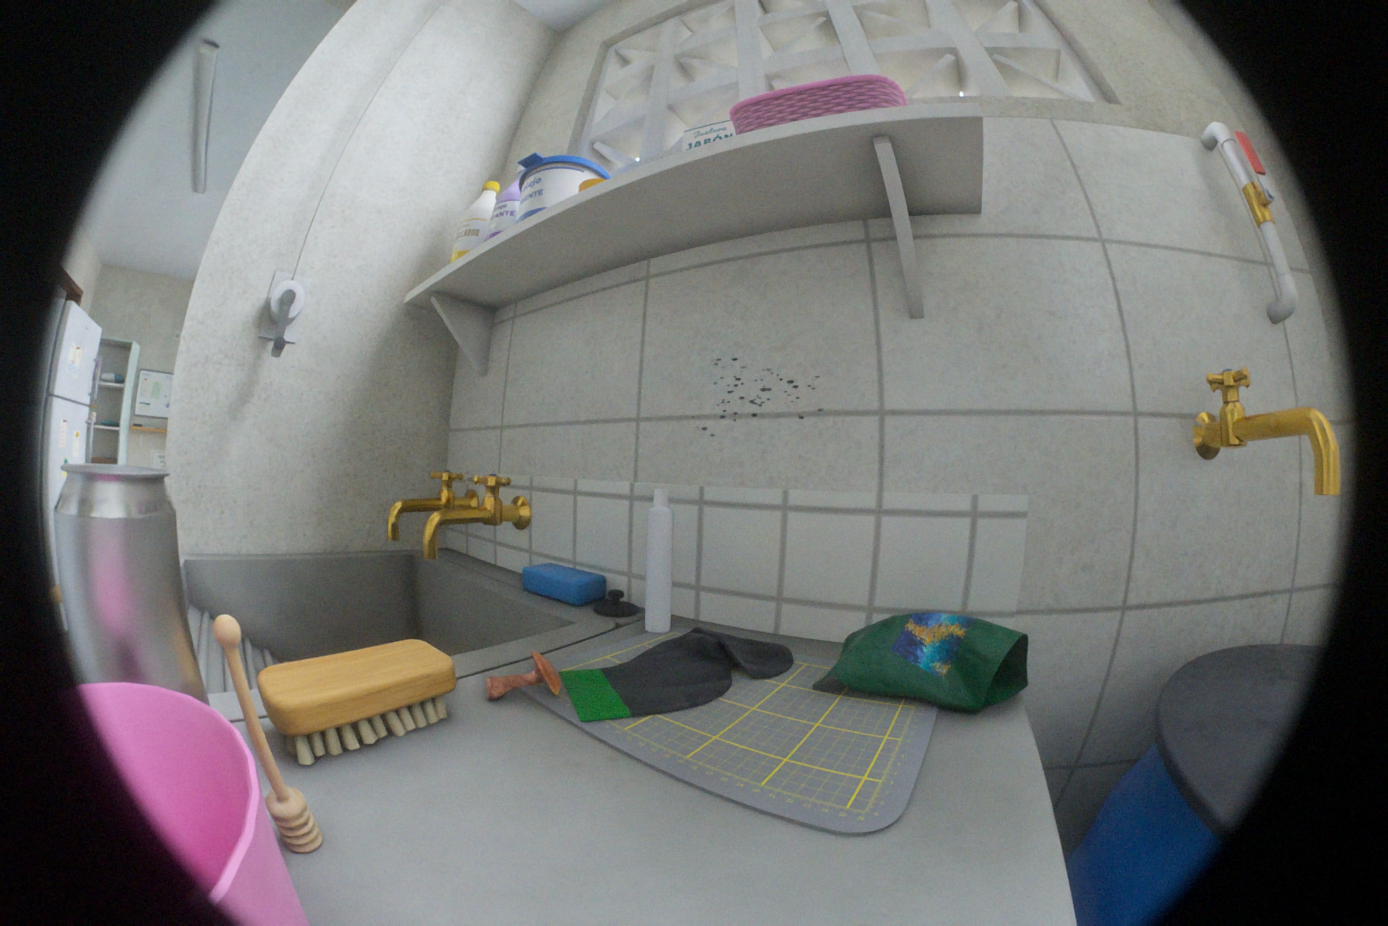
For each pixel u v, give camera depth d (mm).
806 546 449
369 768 140
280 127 352
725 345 519
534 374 688
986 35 344
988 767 165
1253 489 172
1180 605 221
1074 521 311
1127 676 246
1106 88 244
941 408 393
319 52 343
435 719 210
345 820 96
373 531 662
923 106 249
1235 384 163
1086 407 309
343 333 593
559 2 757
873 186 370
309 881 53
